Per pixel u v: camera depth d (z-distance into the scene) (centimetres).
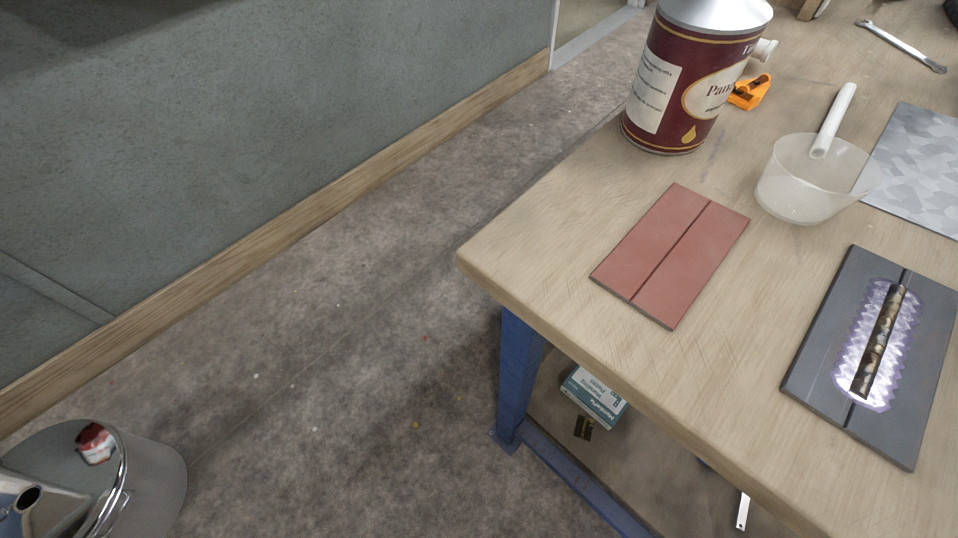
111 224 106.6
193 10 94.5
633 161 44.1
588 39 243.5
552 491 102.0
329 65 127.2
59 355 114.2
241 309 138.3
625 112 45.8
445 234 155.0
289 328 133.1
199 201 120.5
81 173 95.9
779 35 59.6
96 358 122.0
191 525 100.7
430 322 132.4
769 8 34.8
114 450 88.0
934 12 62.0
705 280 34.0
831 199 39.6
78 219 100.5
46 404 118.5
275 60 114.3
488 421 112.9
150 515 93.3
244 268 144.1
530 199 41.3
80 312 112.5
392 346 127.8
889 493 24.8
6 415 111.9
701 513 80.1
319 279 144.6
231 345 130.2
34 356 110.5
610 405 89.0
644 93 41.2
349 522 99.8
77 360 118.1
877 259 34.6
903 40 57.3
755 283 34.2
